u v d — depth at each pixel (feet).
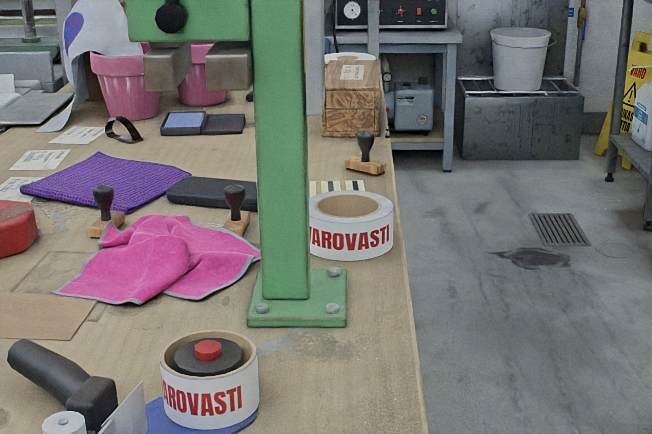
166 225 3.687
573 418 7.248
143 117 5.404
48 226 3.819
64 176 4.318
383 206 3.542
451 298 9.297
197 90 5.616
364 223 3.395
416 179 12.813
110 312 3.072
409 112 12.801
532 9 14.176
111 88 5.285
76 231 3.763
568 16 14.216
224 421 2.403
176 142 4.962
